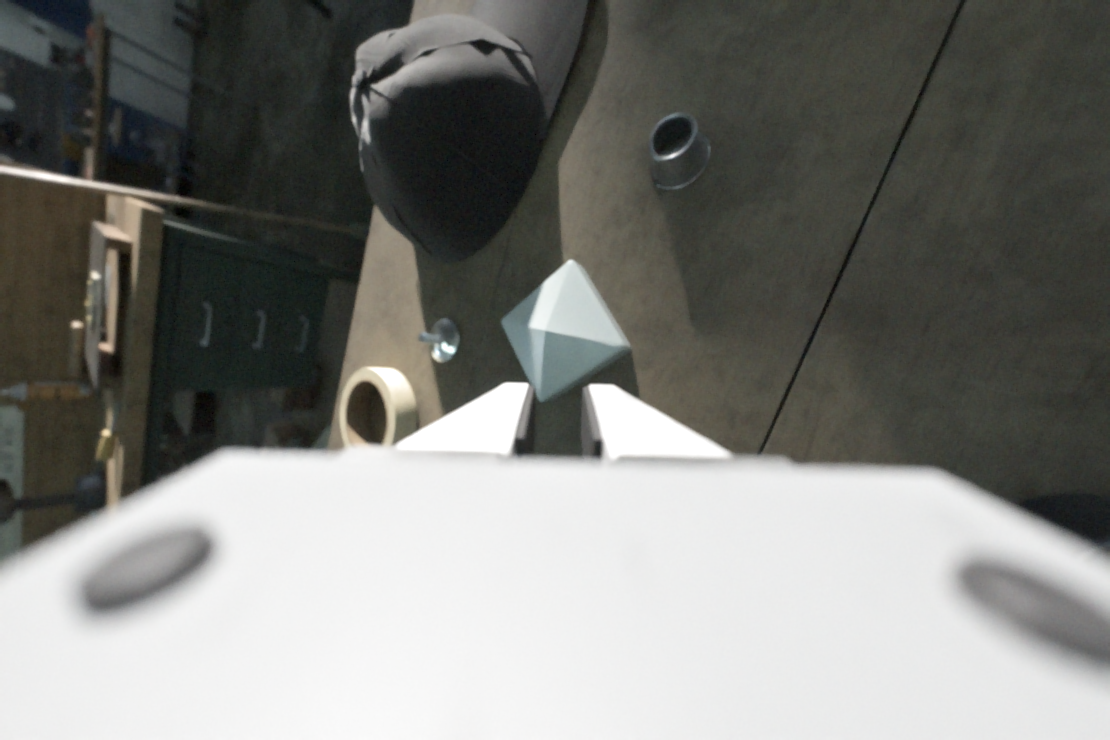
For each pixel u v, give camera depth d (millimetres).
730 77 182
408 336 335
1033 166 126
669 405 197
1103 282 118
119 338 1008
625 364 212
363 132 231
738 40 180
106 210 1223
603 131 222
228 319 1068
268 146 2603
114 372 971
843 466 155
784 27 169
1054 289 123
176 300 964
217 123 3336
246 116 2881
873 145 151
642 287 207
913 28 144
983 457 132
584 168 230
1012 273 129
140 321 897
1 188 1056
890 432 147
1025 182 127
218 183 3296
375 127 212
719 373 183
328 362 1697
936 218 140
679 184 193
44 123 2306
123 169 3763
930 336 140
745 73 178
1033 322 126
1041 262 125
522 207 258
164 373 992
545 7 232
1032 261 126
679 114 173
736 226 180
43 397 1188
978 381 133
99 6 3329
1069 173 122
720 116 184
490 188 242
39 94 2258
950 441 137
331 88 2060
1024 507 123
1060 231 123
